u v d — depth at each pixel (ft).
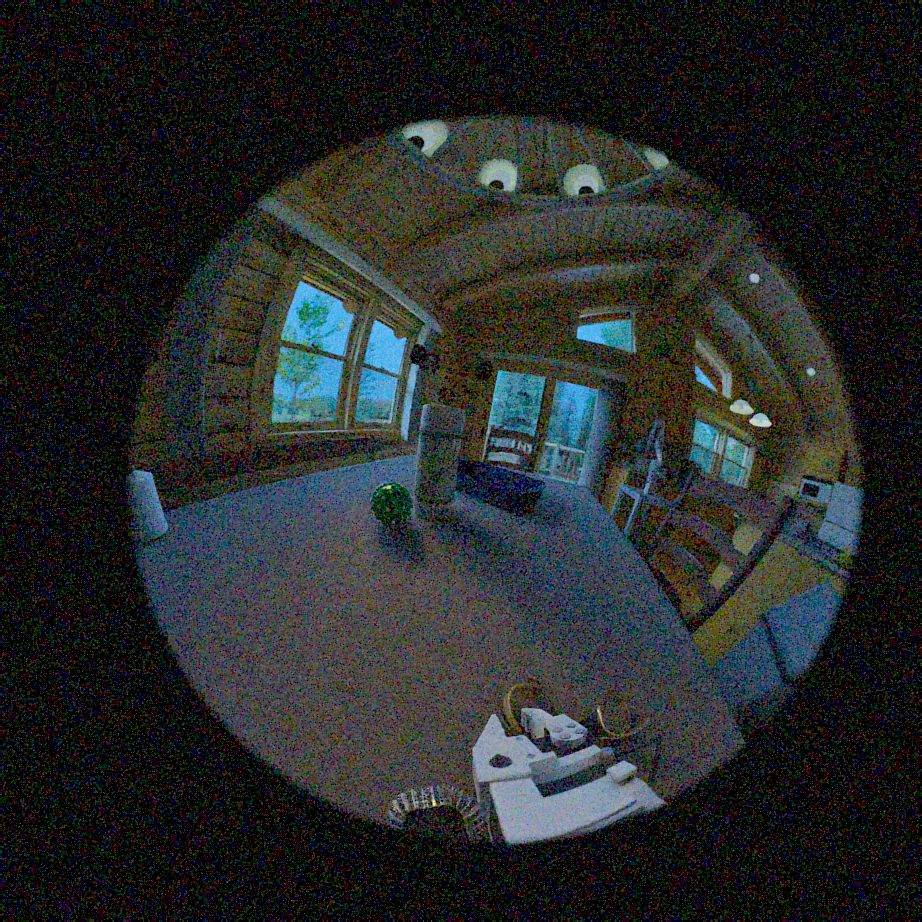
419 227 2.064
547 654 0.535
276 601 0.375
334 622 0.449
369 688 0.284
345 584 0.644
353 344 3.287
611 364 6.674
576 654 0.528
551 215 2.084
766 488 4.419
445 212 1.791
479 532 1.429
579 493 3.173
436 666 0.436
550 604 0.815
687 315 4.551
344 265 1.697
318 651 0.313
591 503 2.668
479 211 1.928
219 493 1.132
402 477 2.332
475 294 5.124
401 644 0.481
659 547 1.880
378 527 1.175
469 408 8.797
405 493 1.212
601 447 7.321
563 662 0.496
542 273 4.349
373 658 0.388
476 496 2.098
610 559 1.261
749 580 1.280
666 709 0.200
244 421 1.433
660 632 0.559
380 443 3.973
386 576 0.790
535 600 0.837
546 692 0.377
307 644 0.311
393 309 3.661
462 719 0.271
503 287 4.964
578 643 0.581
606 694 0.336
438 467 1.351
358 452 3.366
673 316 4.891
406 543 1.098
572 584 0.975
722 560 0.888
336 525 1.033
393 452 5.950
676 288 3.436
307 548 0.733
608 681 0.386
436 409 1.235
